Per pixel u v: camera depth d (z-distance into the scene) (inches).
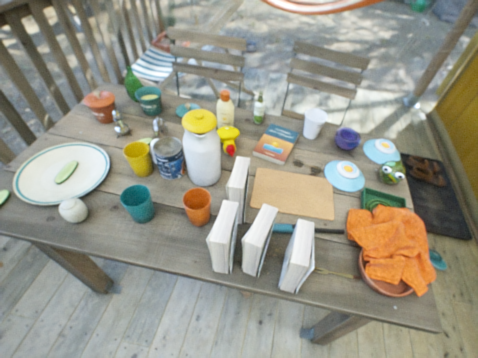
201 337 47.98
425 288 26.31
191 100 45.52
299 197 33.82
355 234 28.95
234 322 50.09
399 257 27.21
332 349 48.86
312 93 107.18
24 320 46.89
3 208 28.85
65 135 37.00
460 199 76.24
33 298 49.27
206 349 46.87
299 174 36.46
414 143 92.37
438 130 96.74
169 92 80.11
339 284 27.17
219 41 54.86
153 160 35.43
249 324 50.15
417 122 101.20
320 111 40.83
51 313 48.02
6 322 46.43
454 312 55.63
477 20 185.24
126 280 53.03
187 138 28.48
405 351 49.87
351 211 32.43
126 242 27.76
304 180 35.82
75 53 66.41
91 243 27.31
